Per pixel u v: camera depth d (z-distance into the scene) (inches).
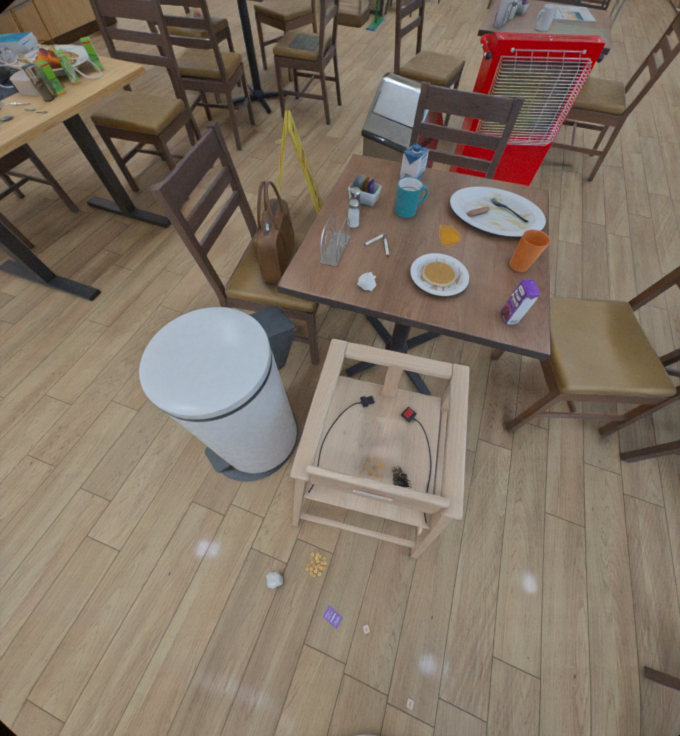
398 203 41.44
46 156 100.10
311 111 119.92
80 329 68.25
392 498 27.45
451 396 31.12
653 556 49.62
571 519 51.82
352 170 48.07
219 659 42.45
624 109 85.64
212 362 33.16
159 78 129.79
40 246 80.44
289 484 53.51
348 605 45.51
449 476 27.27
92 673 41.70
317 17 170.62
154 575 46.82
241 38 153.45
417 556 46.20
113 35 76.79
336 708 40.44
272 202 49.14
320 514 51.32
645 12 187.05
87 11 143.34
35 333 67.47
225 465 51.76
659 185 99.55
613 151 109.21
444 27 167.00
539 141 73.73
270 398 37.56
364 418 38.82
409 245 39.95
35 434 56.82
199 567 47.39
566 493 53.79
